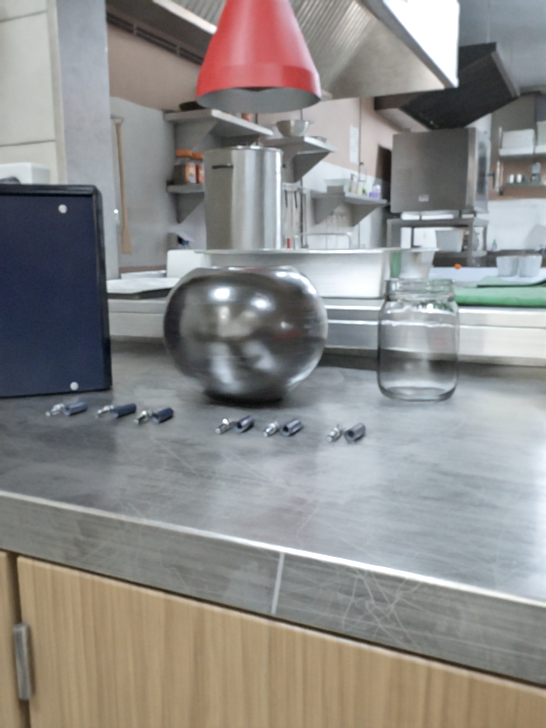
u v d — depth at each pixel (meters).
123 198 2.822
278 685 0.347
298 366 0.612
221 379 0.601
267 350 0.586
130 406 0.605
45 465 0.463
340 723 0.335
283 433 0.531
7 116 1.135
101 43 1.155
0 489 0.418
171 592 0.374
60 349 0.683
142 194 3.115
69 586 0.403
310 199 4.979
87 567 0.392
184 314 0.598
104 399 0.665
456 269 4.231
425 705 0.312
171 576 0.365
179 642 0.372
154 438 0.526
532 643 0.285
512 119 9.633
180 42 3.316
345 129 5.575
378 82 4.535
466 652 0.298
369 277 0.861
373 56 4.521
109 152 1.192
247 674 0.355
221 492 0.408
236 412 0.606
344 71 4.623
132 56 2.984
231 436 0.529
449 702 0.307
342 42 4.324
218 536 0.348
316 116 4.982
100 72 1.157
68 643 0.411
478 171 6.632
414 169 6.330
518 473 0.436
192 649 0.369
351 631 0.322
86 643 0.405
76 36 1.099
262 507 0.384
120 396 0.678
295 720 0.346
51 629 0.416
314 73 0.953
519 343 0.703
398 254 0.847
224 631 0.357
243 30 0.916
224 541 0.346
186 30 3.150
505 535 0.343
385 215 6.827
